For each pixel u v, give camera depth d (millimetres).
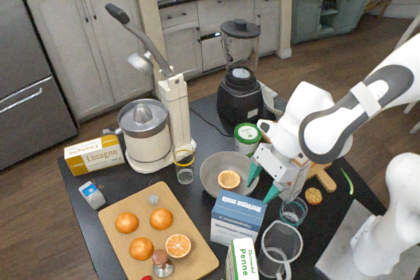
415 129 1916
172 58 2561
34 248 2088
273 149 649
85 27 2057
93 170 1145
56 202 2297
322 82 2576
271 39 2736
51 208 2272
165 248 847
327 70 2692
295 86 2592
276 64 2857
